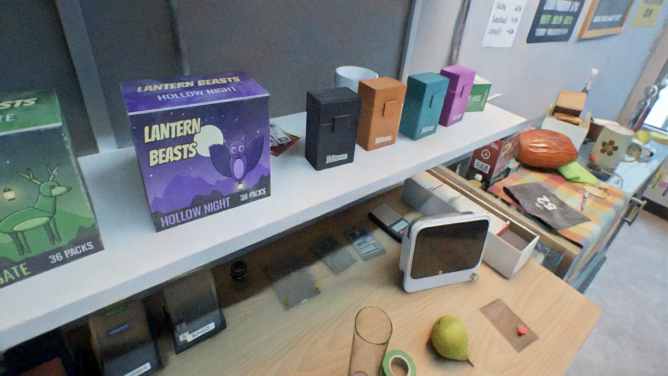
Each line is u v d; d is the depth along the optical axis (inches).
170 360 22.51
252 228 15.10
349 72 24.49
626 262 92.04
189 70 21.14
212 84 14.81
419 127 23.96
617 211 39.59
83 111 18.59
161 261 13.06
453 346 23.08
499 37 42.78
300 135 23.28
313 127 18.81
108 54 18.18
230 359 22.96
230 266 29.60
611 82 88.09
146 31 18.81
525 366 24.67
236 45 22.31
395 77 33.68
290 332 25.03
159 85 14.07
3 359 21.67
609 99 94.92
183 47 19.57
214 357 22.97
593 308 29.77
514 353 25.43
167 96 13.19
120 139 20.37
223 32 21.43
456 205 36.01
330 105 17.90
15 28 15.56
